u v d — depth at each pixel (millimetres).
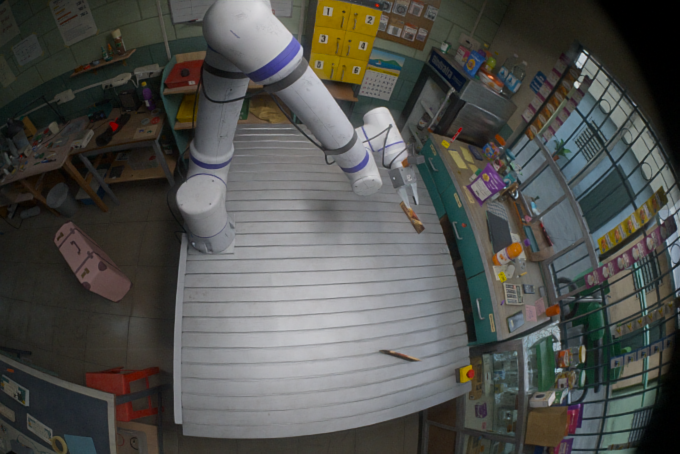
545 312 707
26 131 1314
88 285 1247
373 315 912
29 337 1444
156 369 1426
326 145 574
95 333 1527
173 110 1338
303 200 1136
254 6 263
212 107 582
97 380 1012
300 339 876
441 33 867
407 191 1174
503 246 845
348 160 607
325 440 1288
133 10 819
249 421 749
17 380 692
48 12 566
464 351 832
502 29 577
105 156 1988
